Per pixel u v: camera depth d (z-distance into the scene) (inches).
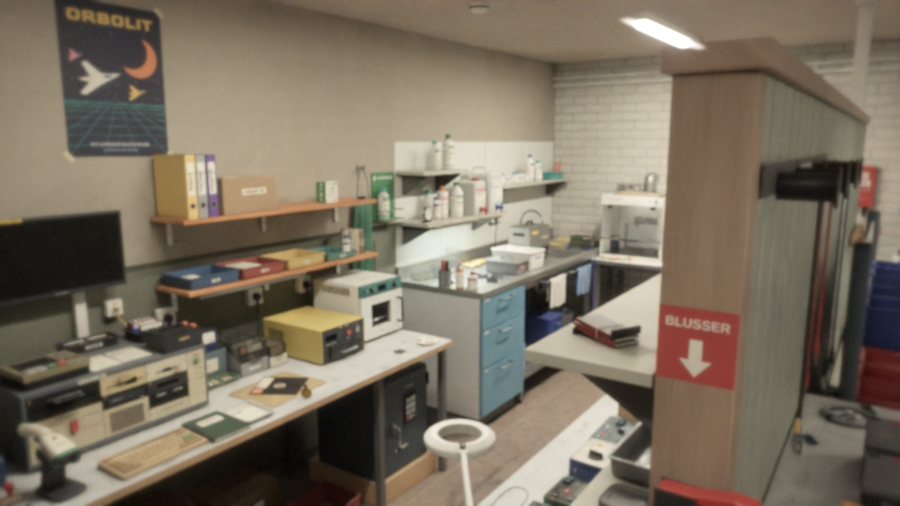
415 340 133.19
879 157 178.96
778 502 46.18
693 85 31.57
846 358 64.81
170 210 106.81
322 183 131.56
